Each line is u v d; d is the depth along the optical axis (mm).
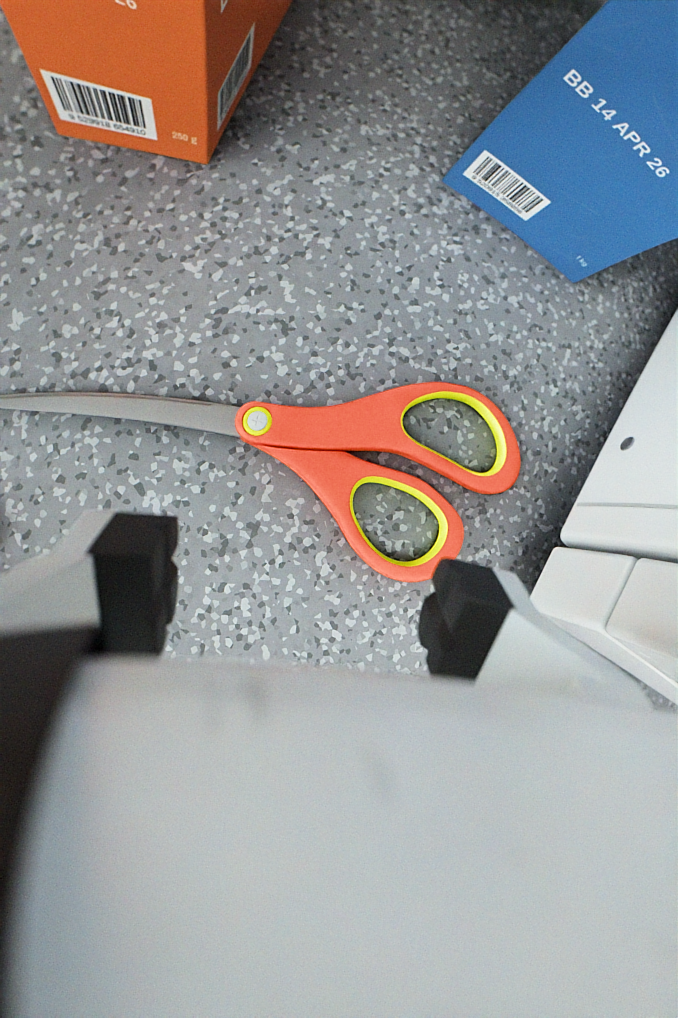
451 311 116
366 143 62
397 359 118
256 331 90
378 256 93
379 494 141
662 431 136
